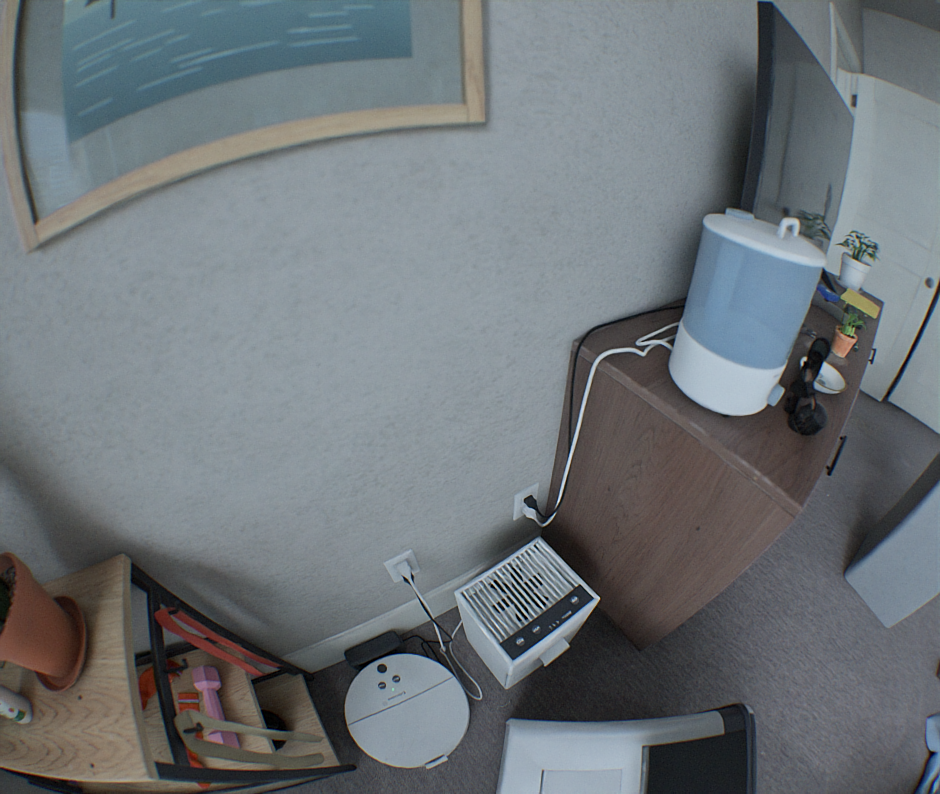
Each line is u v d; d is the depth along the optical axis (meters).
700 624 0.929
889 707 0.422
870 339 0.664
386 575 0.769
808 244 0.339
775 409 0.481
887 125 0.940
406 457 0.602
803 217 0.616
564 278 0.580
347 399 0.482
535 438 0.782
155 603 0.374
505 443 0.732
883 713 0.420
